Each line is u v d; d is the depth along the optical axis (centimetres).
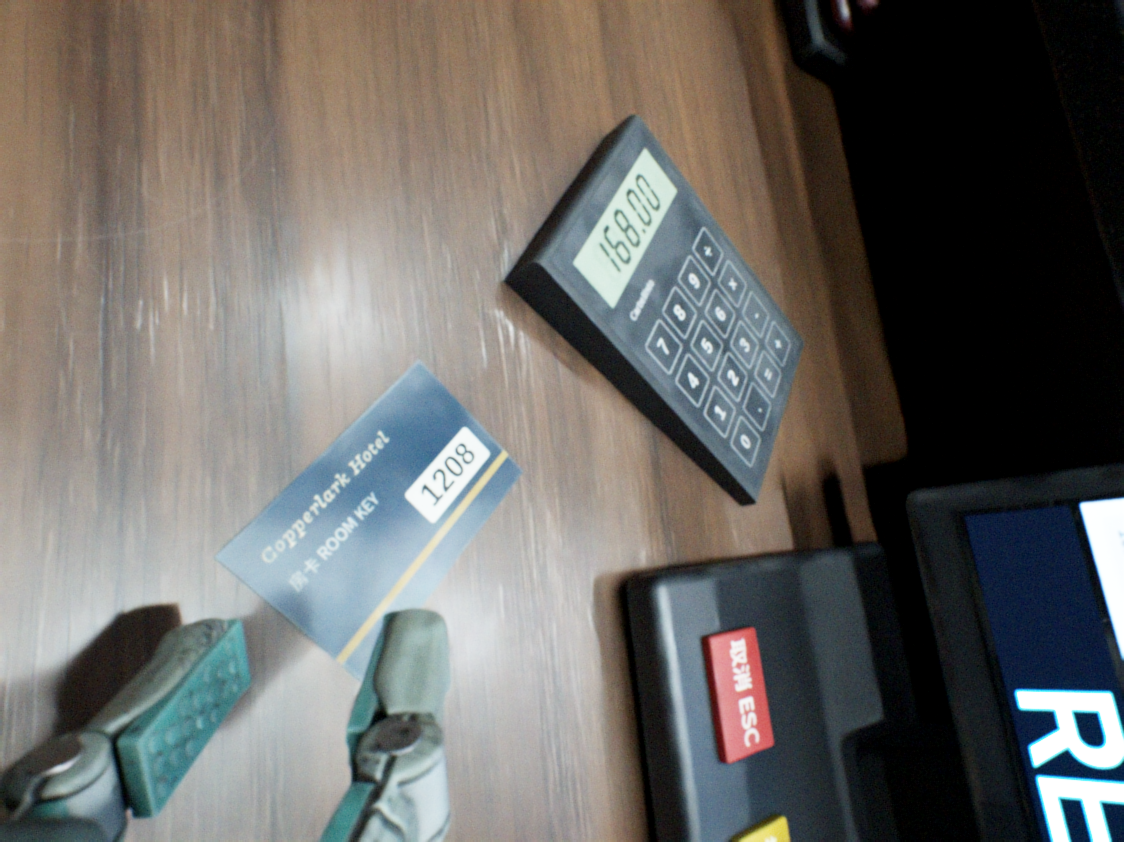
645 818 23.8
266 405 19.3
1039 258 47.0
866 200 46.8
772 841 23.3
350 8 24.3
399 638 12.6
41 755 9.9
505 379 24.6
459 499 22.2
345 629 19.1
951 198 51.8
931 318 48.8
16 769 9.8
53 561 15.7
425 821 9.9
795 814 25.0
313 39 23.1
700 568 25.6
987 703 22.9
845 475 37.0
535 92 29.1
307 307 20.7
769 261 37.4
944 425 45.9
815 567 29.3
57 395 16.4
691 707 23.2
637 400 27.9
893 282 46.4
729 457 29.3
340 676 18.8
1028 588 22.5
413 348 22.6
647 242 28.3
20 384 16.1
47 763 9.8
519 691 22.0
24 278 16.6
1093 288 44.5
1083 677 21.5
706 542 29.0
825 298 40.2
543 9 30.7
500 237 26.0
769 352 33.1
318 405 20.2
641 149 29.2
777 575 27.6
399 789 9.6
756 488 30.3
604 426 27.0
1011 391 48.0
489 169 26.5
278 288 20.3
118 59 19.1
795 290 38.4
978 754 22.9
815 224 41.6
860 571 31.4
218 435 18.4
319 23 23.4
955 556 23.9
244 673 13.6
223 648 12.9
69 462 16.3
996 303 49.0
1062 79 30.5
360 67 24.0
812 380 37.2
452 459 22.4
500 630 22.1
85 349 17.0
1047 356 46.4
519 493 23.8
